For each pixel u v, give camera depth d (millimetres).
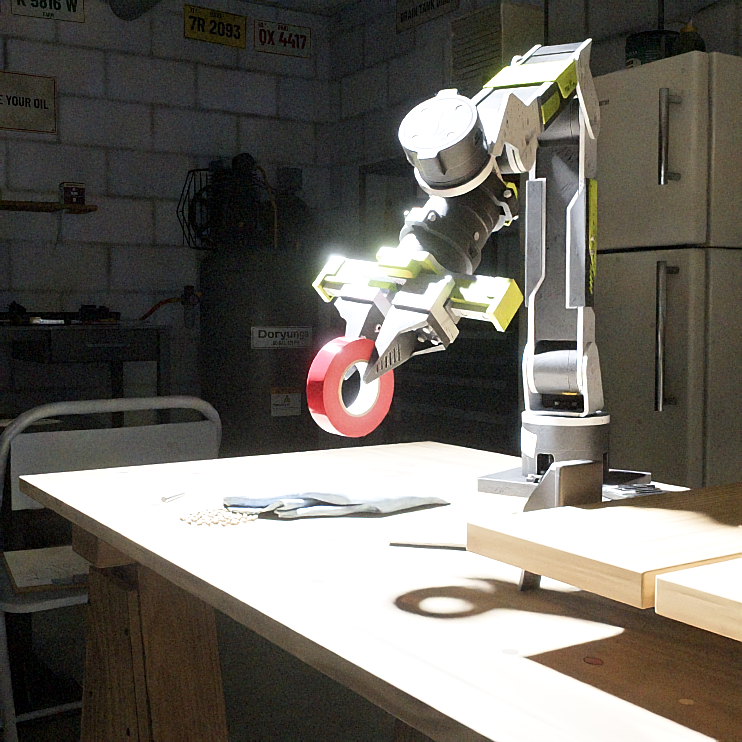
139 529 912
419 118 771
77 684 2525
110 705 1045
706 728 476
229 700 2441
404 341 757
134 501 1046
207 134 4560
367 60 4595
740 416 2404
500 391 3110
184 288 4108
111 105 4319
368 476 1203
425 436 3420
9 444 1598
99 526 950
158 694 992
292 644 630
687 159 2291
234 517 950
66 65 4210
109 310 4356
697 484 2332
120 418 4330
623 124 2449
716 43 2997
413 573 758
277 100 4740
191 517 947
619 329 2480
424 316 738
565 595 699
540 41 3502
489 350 3149
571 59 986
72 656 2753
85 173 4273
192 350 4569
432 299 741
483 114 839
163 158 4454
